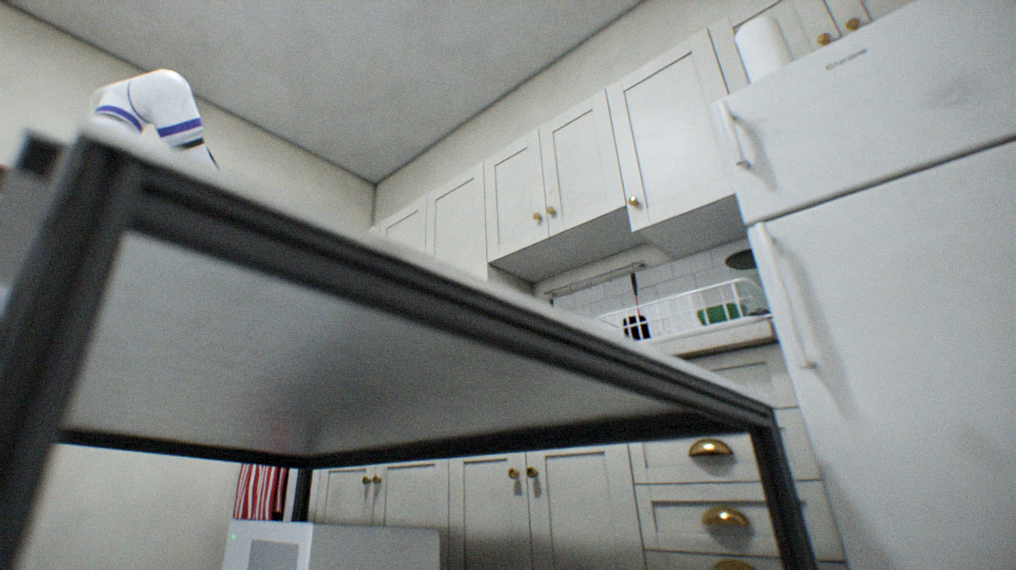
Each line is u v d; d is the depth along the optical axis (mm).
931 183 1063
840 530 1001
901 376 1005
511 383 991
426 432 1552
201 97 3475
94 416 1550
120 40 3083
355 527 1201
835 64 1274
